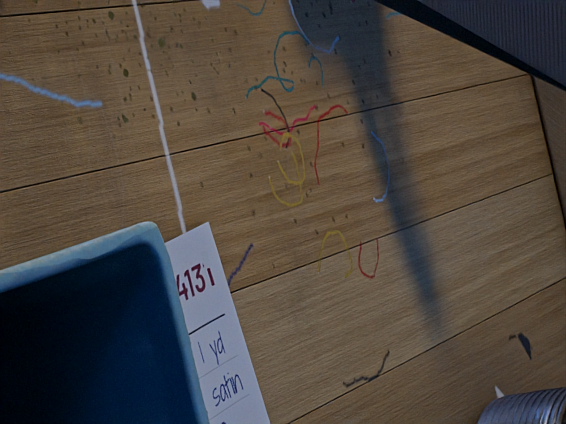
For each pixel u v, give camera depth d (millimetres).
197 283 472
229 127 502
